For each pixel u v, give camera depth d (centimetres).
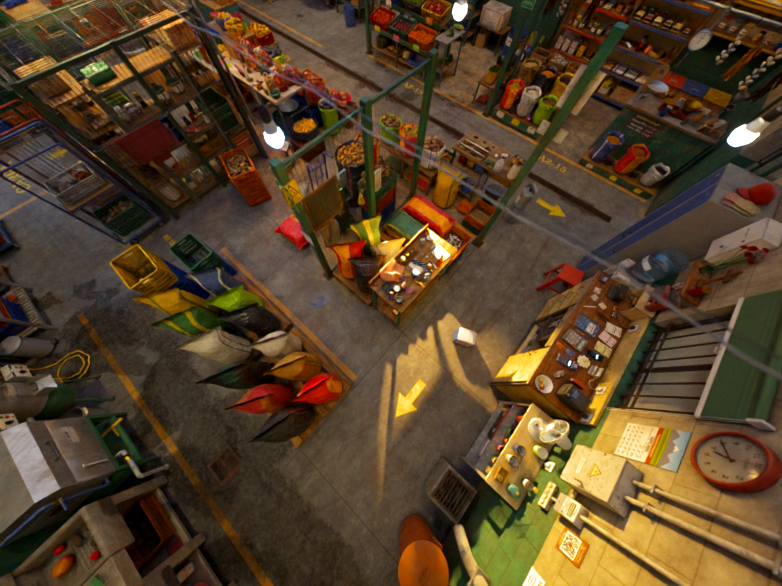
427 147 366.7
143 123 318.2
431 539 224.6
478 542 223.0
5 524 189.0
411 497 278.9
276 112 475.7
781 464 108.5
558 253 395.4
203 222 416.1
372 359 334.4
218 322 298.1
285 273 381.5
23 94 238.3
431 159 376.8
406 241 386.3
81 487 224.0
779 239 182.3
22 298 348.7
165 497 270.0
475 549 220.3
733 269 192.7
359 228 309.1
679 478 135.0
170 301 268.8
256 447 296.5
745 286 180.6
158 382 323.2
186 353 336.8
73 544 207.2
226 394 318.0
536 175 456.0
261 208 427.1
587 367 234.3
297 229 383.6
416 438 300.3
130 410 311.0
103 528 205.5
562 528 169.1
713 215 213.2
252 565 257.6
